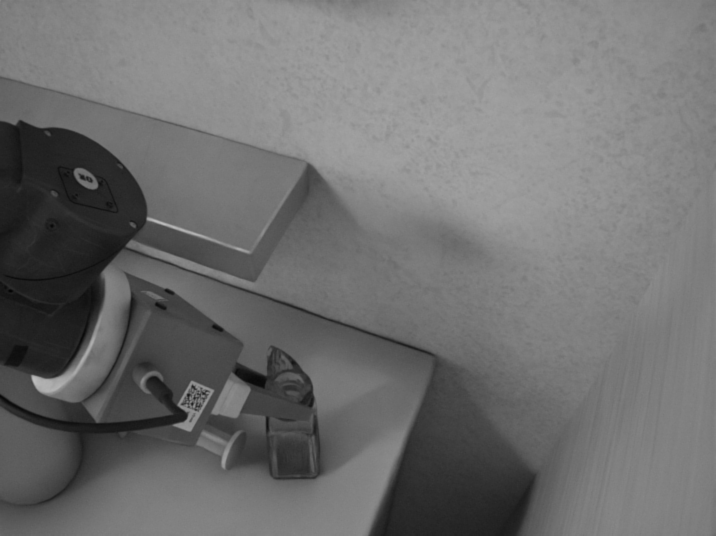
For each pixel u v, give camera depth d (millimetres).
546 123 374
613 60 332
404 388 552
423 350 577
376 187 459
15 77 513
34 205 254
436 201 448
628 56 327
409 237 483
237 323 584
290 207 456
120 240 275
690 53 312
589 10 317
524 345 523
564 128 372
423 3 348
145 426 278
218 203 437
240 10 393
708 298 294
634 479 316
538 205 419
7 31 477
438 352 571
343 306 573
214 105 458
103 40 450
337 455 514
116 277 329
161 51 439
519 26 338
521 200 421
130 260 621
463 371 579
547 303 480
